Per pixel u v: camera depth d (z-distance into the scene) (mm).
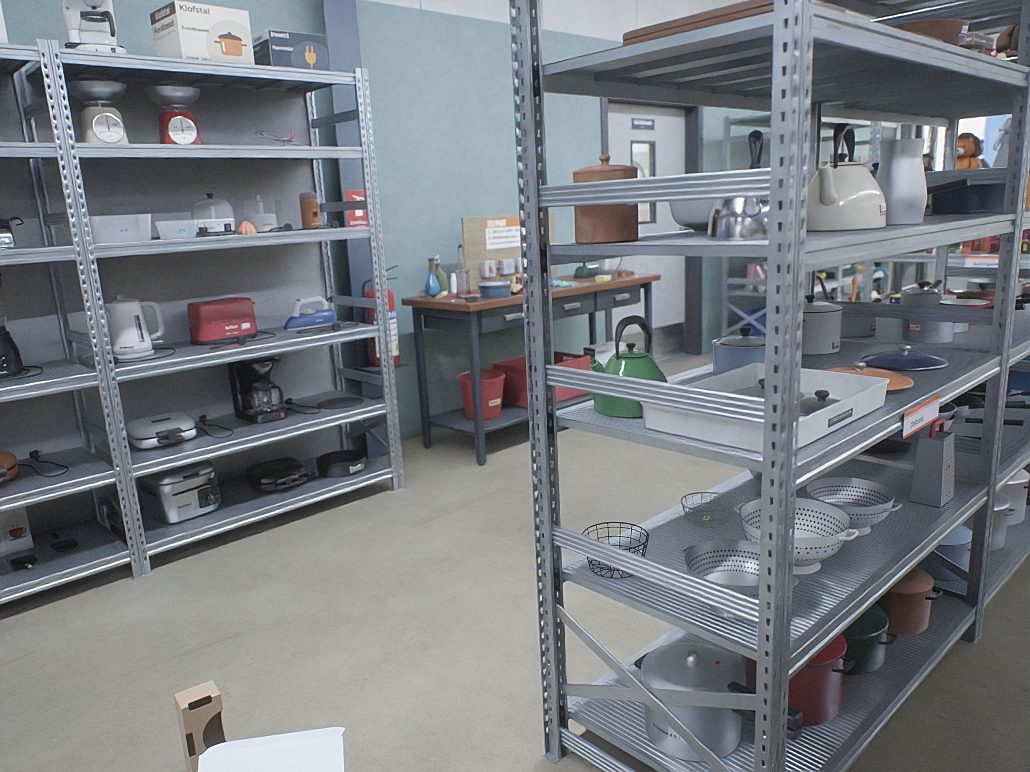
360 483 3672
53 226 3071
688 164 6373
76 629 2644
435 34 4406
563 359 5052
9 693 2294
